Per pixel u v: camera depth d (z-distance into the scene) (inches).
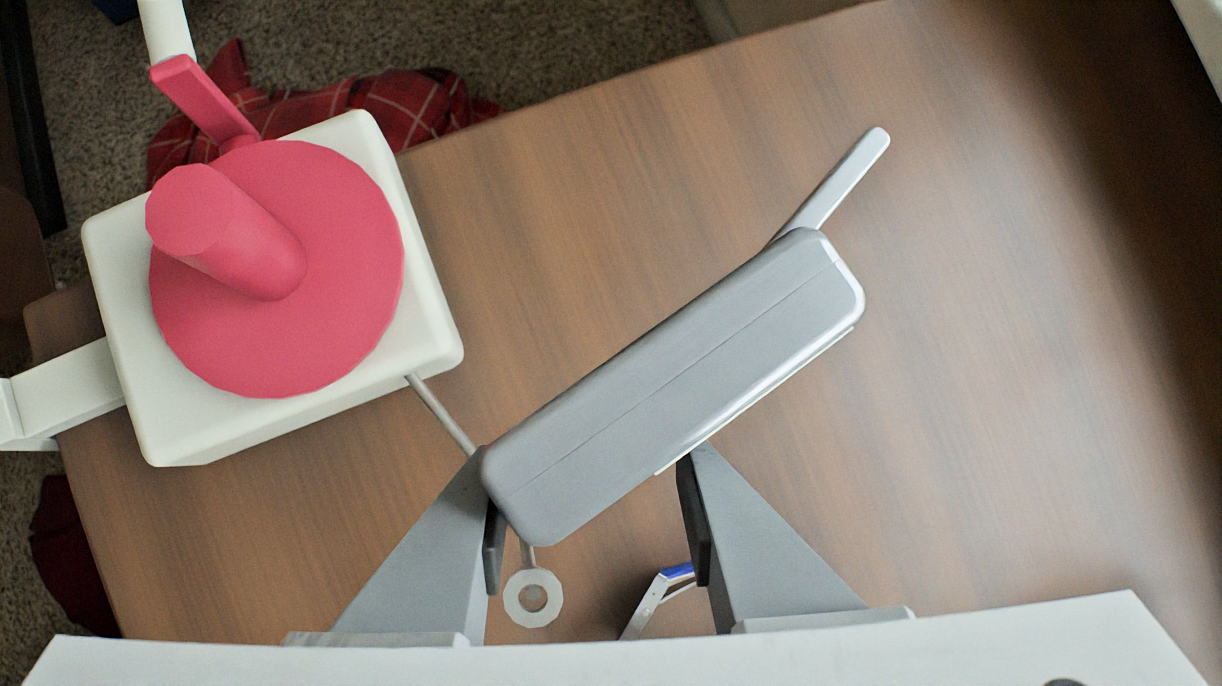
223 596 11.01
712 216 12.42
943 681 2.94
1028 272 12.82
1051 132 13.22
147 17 8.67
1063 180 13.12
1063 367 12.67
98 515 10.97
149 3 8.67
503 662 3.10
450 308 11.87
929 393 12.39
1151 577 12.36
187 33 8.90
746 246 12.41
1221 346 13.05
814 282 5.20
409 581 4.51
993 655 3.05
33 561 34.30
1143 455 12.62
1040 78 13.35
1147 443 12.66
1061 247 12.95
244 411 9.70
